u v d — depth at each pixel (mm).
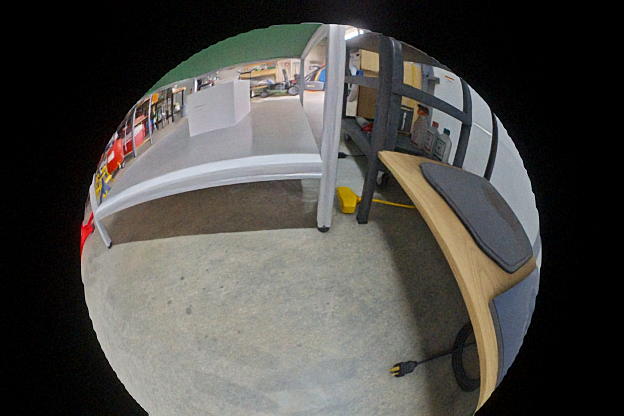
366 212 638
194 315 442
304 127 680
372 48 582
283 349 410
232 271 536
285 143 551
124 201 428
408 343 414
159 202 762
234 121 743
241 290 500
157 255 557
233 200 743
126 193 428
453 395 292
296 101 1266
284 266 553
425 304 481
